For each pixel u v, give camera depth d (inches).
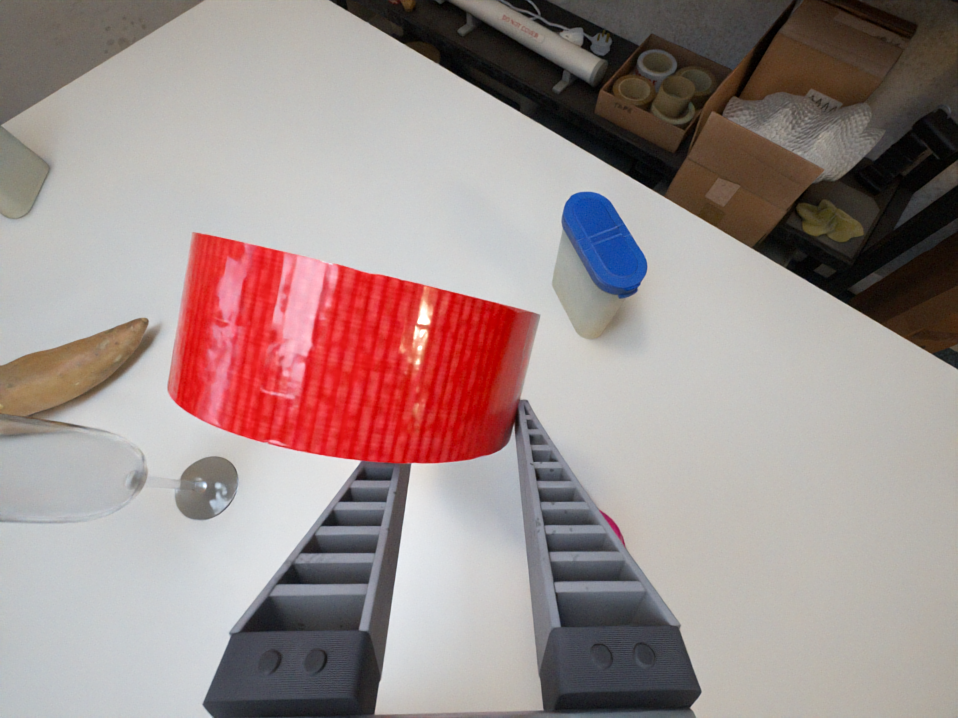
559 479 5.59
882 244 36.59
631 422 16.98
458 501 15.94
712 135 34.25
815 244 40.34
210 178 21.35
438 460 5.02
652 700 3.56
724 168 35.75
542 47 45.88
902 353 17.99
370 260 19.65
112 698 13.83
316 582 4.43
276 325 4.37
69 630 14.50
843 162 32.89
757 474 16.26
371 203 20.79
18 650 14.30
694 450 16.59
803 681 13.96
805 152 33.19
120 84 23.69
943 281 39.57
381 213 20.58
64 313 18.72
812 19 33.06
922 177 41.12
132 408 17.21
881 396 17.34
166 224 20.37
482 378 5.19
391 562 4.77
